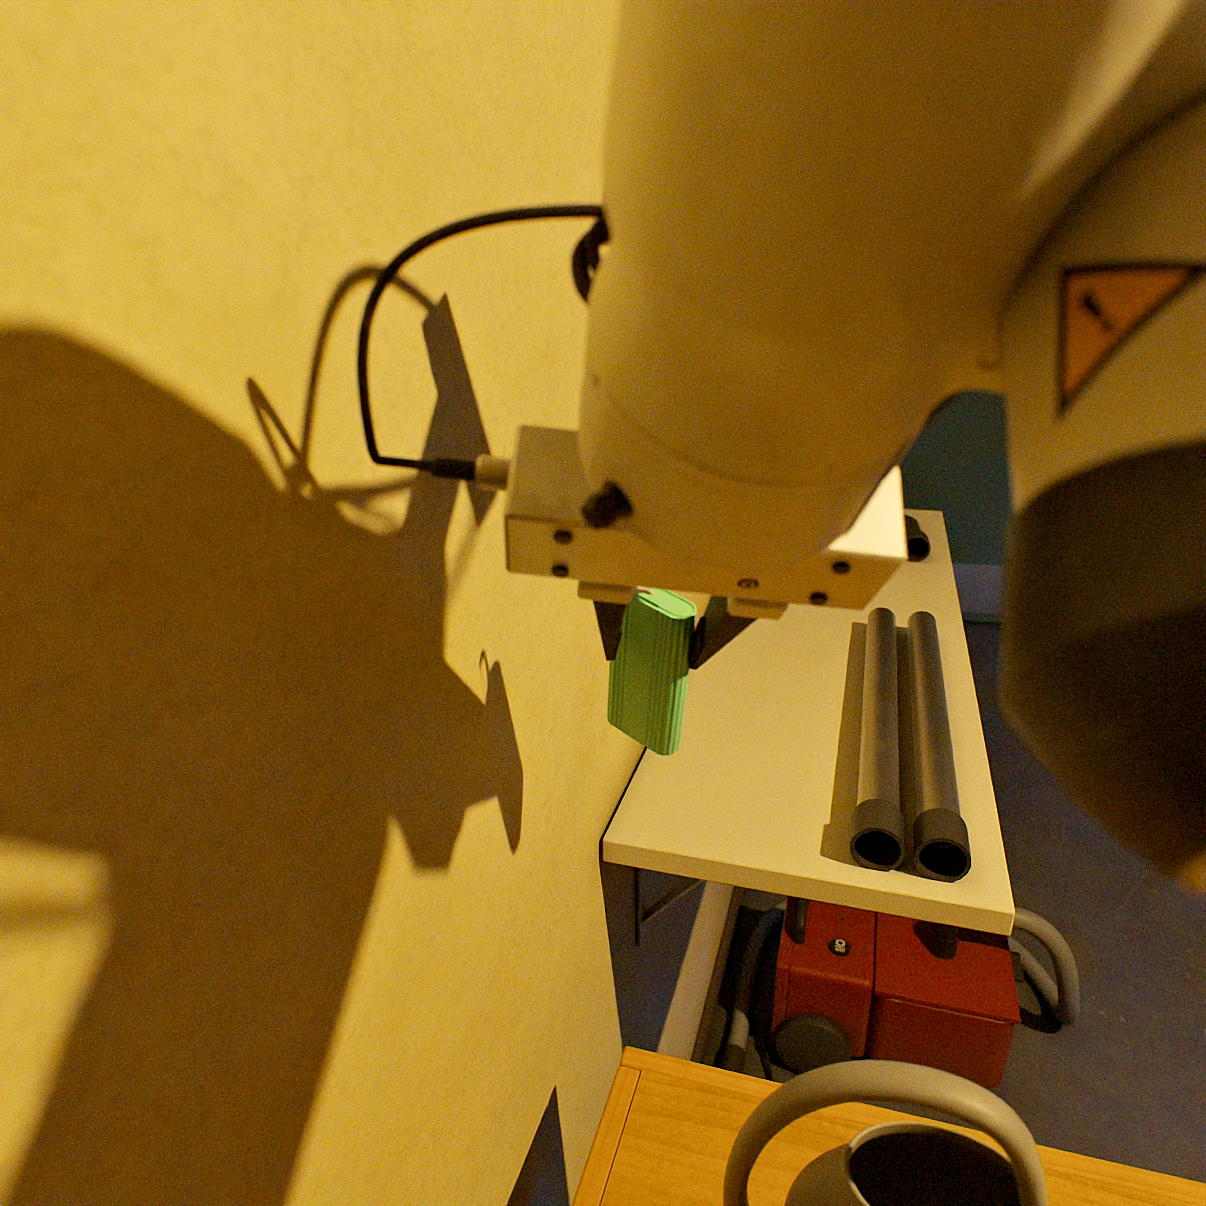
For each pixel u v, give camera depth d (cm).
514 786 49.0
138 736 22.4
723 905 154.1
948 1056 132.5
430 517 36.6
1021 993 154.2
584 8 47.9
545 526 27.1
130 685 22.0
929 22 10.7
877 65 11.2
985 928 60.1
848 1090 35.0
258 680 26.9
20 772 19.2
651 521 22.6
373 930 35.2
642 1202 48.2
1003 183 12.7
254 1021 28.2
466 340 38.2
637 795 72.7
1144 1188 48.1
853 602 30.1
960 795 71.6
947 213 13.0
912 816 69.2
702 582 29.7
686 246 14.9
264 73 24.5
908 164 12.2
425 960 40.1
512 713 47.7
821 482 19.7
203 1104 26.1
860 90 11.5
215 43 22.6
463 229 22.2
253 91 24.1
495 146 39.0
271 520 26.7
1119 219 13.8
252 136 24.3
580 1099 69.9
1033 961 157.0
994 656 280.2
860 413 18.1
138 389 21.4
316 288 27.8
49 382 19.0
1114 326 13.2
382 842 35.2
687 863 65.7
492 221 22.0
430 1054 41.5
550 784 55.1
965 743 79.0
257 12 24.0
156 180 21.3
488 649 43.7
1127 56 11.6
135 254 20.9
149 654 22.5
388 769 35.1
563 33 45.4
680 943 111.6
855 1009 134.6
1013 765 221.7
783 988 137.3
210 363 23.6
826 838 66.9
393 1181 38.9
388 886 36.0
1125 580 11.3
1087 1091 135.8
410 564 35.3
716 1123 52.5
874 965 138.2
